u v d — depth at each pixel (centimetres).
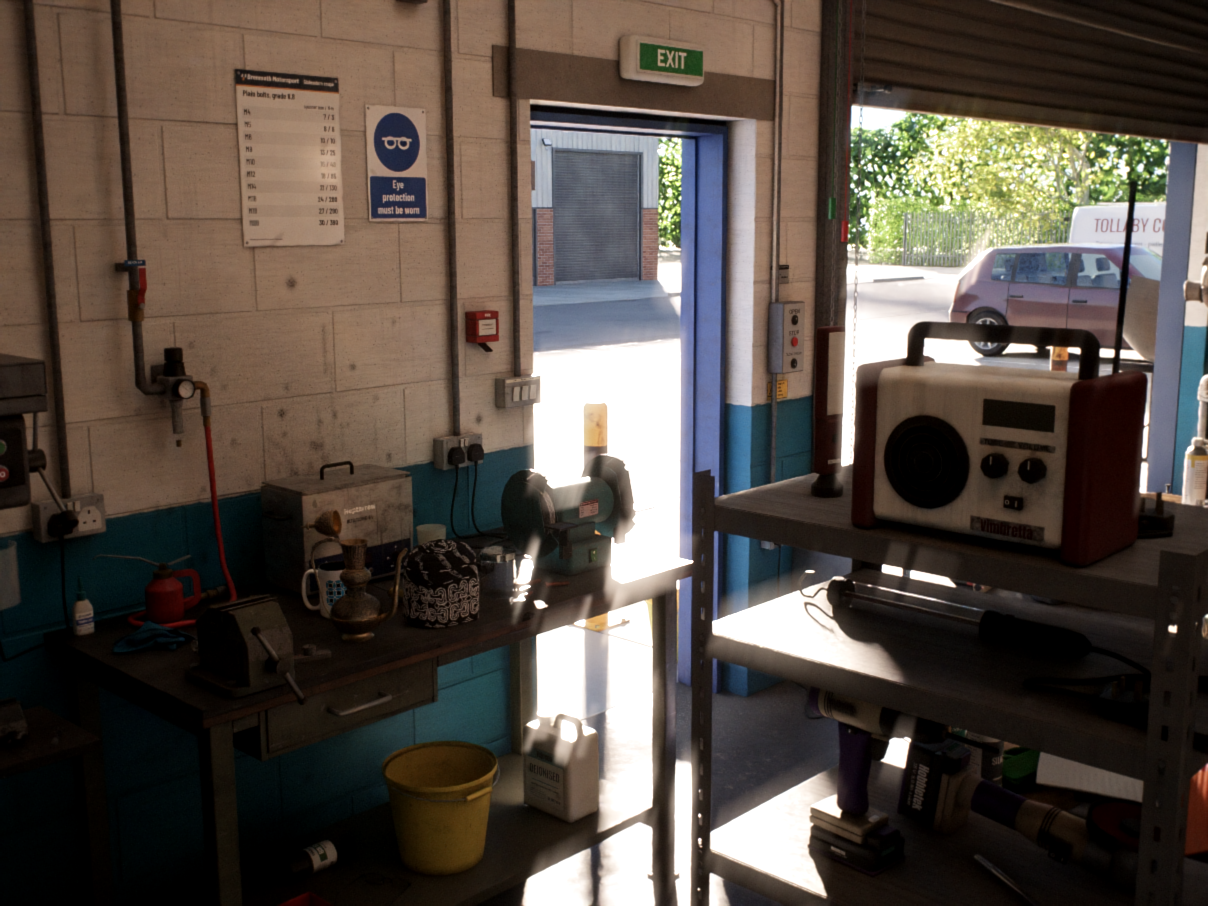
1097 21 632.7
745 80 450.9
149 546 308.4
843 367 178.0
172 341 306.9
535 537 325.9
